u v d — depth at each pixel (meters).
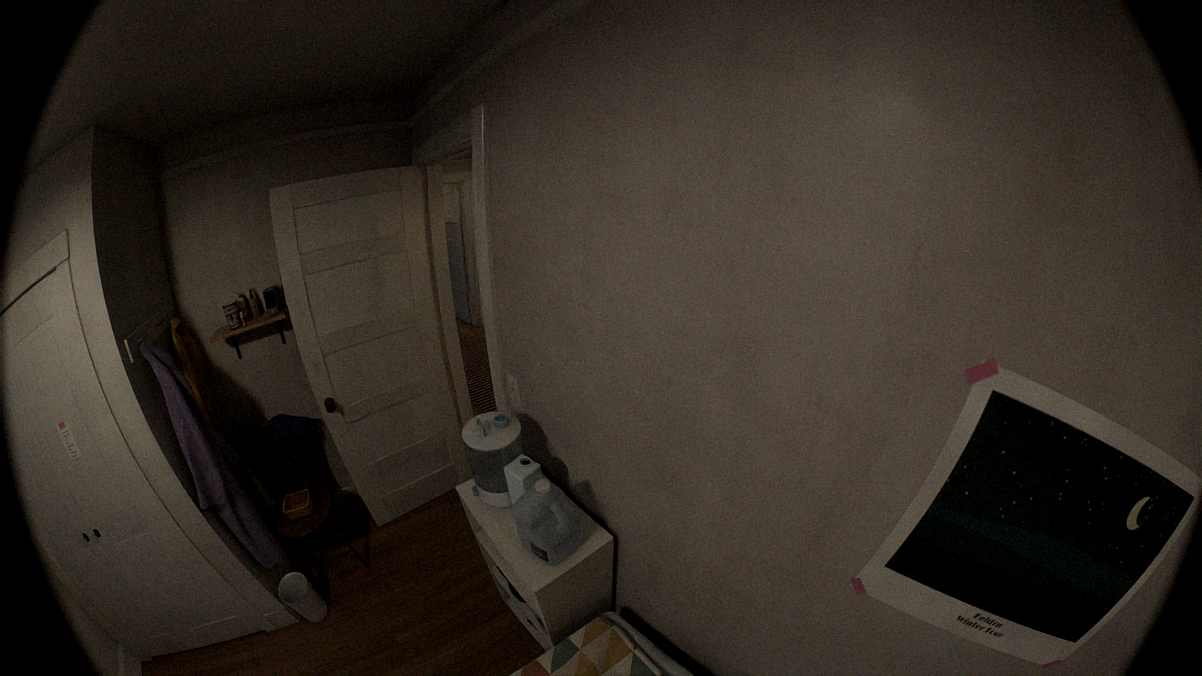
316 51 0.641
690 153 0.499
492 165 0.951
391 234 1.493
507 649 1.228
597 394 0.854
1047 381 0.193
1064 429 0.169
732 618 0.702
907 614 0.355
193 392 0.852
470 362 3.889
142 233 0.511
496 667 1.129
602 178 0.649
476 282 4.658
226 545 0.743
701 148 0.482
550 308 0.906
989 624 0.218
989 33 0.129
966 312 0.273
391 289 1.584
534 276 0.924
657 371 0.683
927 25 0.187
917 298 0.320
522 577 0.812
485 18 0.779
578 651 0.833
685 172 0.516
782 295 0.460
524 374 1.131
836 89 0.312
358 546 1.602
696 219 0.529
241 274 1.109
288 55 0.576
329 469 1.697
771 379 0.506
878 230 0.337
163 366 0.576
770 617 0.606
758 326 0.501
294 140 1.103
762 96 0.386
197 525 0.632
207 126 0.689
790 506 0.524
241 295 1.134
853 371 0.405
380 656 1.024
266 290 1.167
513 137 0.835
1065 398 0.170
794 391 0.480
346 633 1.069
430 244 1.705
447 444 2.073
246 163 0.958
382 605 1.296
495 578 1.356
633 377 0.740
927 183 0.273
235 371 1.173
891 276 0.339
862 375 0.396
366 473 1.664
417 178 1.499
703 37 0.407
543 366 1.018
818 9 0.275
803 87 0.341
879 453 0.392
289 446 1.368
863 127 0.307
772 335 0.487
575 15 0.559
